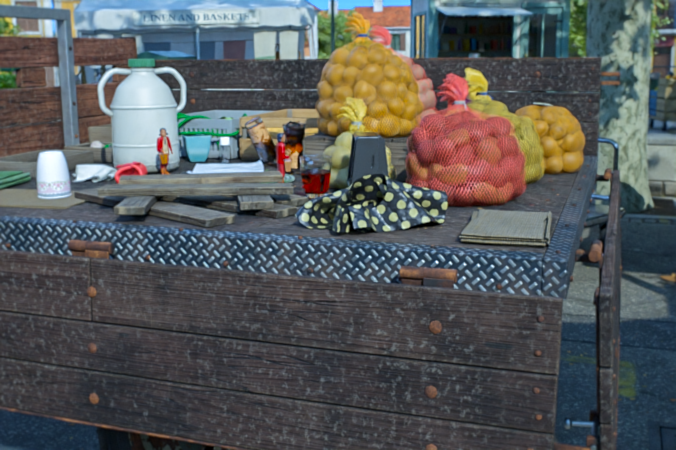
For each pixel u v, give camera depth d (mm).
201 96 3400
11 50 2760
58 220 1833
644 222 5894
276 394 1586
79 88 3124
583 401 2840
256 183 1980
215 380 1627
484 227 1626
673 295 4076
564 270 1450
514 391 1430
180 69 3406
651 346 3367
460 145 1951
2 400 1817
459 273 1515
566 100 2925
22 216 1885
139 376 1699
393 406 1509
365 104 2329
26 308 1762
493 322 1428
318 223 1749
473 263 1503
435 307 1460
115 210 1773
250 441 1619
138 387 1691
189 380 1647
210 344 1620
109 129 3071
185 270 1619
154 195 1912
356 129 2272
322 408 1557
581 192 2150
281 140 2220
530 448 1431
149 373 1677
